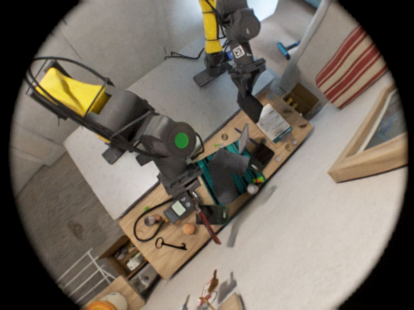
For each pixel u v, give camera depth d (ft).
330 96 2.176
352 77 1.788
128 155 2.435
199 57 2.854
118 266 4.334
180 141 0.853
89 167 2.383
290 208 1.106
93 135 2.517
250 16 1.192
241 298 0.690
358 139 0.804
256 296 0.626
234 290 0.794
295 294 0.483
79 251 4.589
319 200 0.868
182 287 1.494
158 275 3.466
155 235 2.219
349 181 0.756
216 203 2.356
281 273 0.633
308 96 5.098
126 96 0.874
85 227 4.785
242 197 2.388
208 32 2.113
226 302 0.676
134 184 2.325
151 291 2.488
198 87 2.744
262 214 1.497
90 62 4.050
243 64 1.531
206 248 2.172
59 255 4.522
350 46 1.598
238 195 2.387
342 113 1.986
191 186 1.095
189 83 2.764
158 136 0.781
